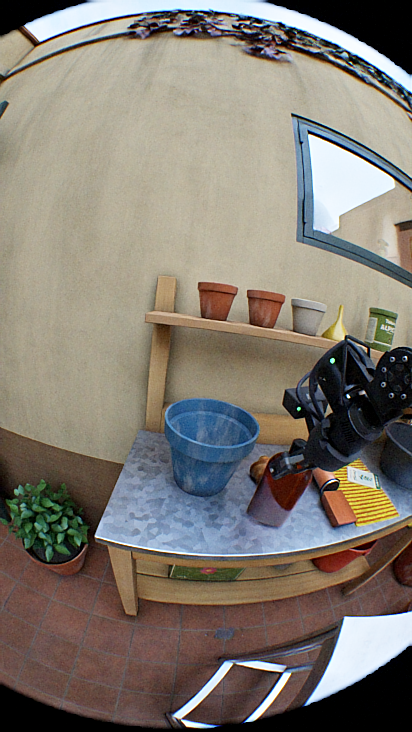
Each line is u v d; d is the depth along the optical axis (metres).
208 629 0.490
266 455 0.628
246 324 0.527
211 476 0.418
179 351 0.691
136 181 0.561
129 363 0.715
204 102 0.443
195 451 0.388
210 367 0.696
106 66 0.359
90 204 0.588
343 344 0.212
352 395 0.211
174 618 0.552
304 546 0.307
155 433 0.701
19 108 0.423
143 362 0.710
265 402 0.712
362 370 0.192
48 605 0.476
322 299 0.609
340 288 0.592
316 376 0.259
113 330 0.691
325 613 0.433
